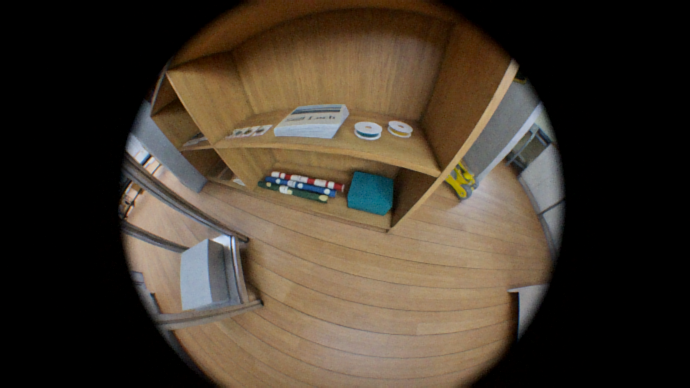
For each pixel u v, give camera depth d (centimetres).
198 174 79.6
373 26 15.8
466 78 11.5
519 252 44.0
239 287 36.7
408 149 27.9
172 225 62.6
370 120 37.1
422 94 29.6
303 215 70.7
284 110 48.1
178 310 27.9
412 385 19.0
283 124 29.9
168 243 26.8
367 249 60.0
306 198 64.9
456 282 45.9
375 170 68.7
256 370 23.0
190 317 11.4
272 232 64.9
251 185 67.2
